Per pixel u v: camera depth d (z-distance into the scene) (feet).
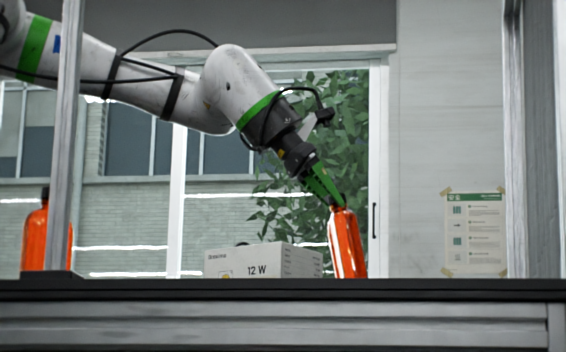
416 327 4.204
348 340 4.189
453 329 4.184
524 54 9.207
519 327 4.155
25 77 7.173
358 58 14.842
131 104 7.331
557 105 4.356
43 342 4.343
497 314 4.141
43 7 15.400
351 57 14.860
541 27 7.371
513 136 9.284
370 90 14.740
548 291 4.105
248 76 6.915
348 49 14.574
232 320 4.302
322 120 7.088
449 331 4.148
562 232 4.233
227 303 4.284
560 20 4.349
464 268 13.745
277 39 14.784
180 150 14.927
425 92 14.368
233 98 6.909
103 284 4.330
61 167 4.596
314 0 14.841
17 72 6.850
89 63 7.155
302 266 4.858
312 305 4.239
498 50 14.361
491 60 14.342
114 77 7.193
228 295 4.258
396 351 4.298
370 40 14.589
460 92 14.300
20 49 7.066
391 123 14.334
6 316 4.389
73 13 4.743
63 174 4.571
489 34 14.431
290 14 14.843
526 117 9.062
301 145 6.875
